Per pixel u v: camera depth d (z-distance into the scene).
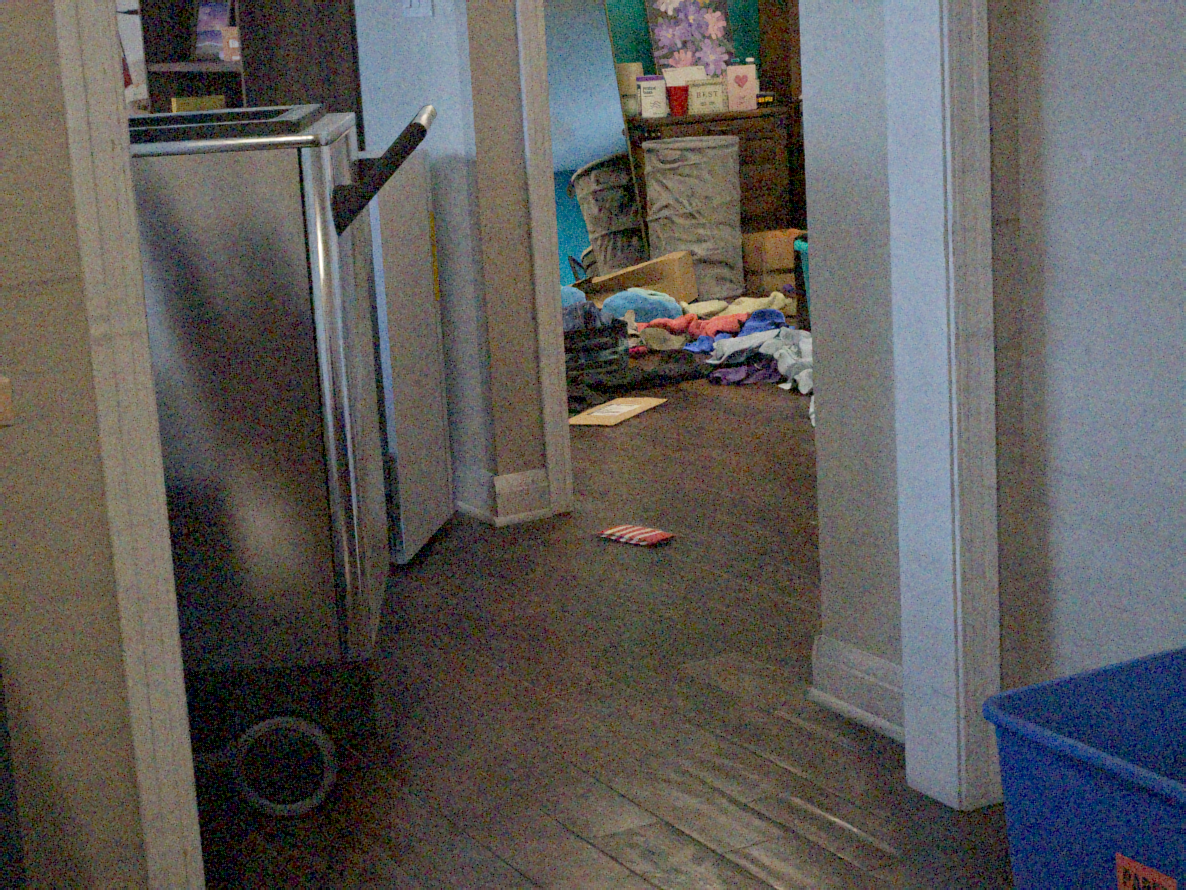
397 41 4.979
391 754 3.390
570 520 4.847
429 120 3.188
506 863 2.933
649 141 8.342
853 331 3.306
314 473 3.041
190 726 3.180
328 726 3.118
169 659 2.409
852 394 3.334
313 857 2.994
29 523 2.322
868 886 2.789
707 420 5.889
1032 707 2.493
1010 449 2.970
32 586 2.334
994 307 2.919
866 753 3.271
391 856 2.981
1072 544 2.920
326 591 3.076
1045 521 2.964
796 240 7.002
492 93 4.690
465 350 4.897
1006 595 3.007
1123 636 2.855
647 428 5.828
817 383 3.416
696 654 3.811
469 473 4.959
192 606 3.072
